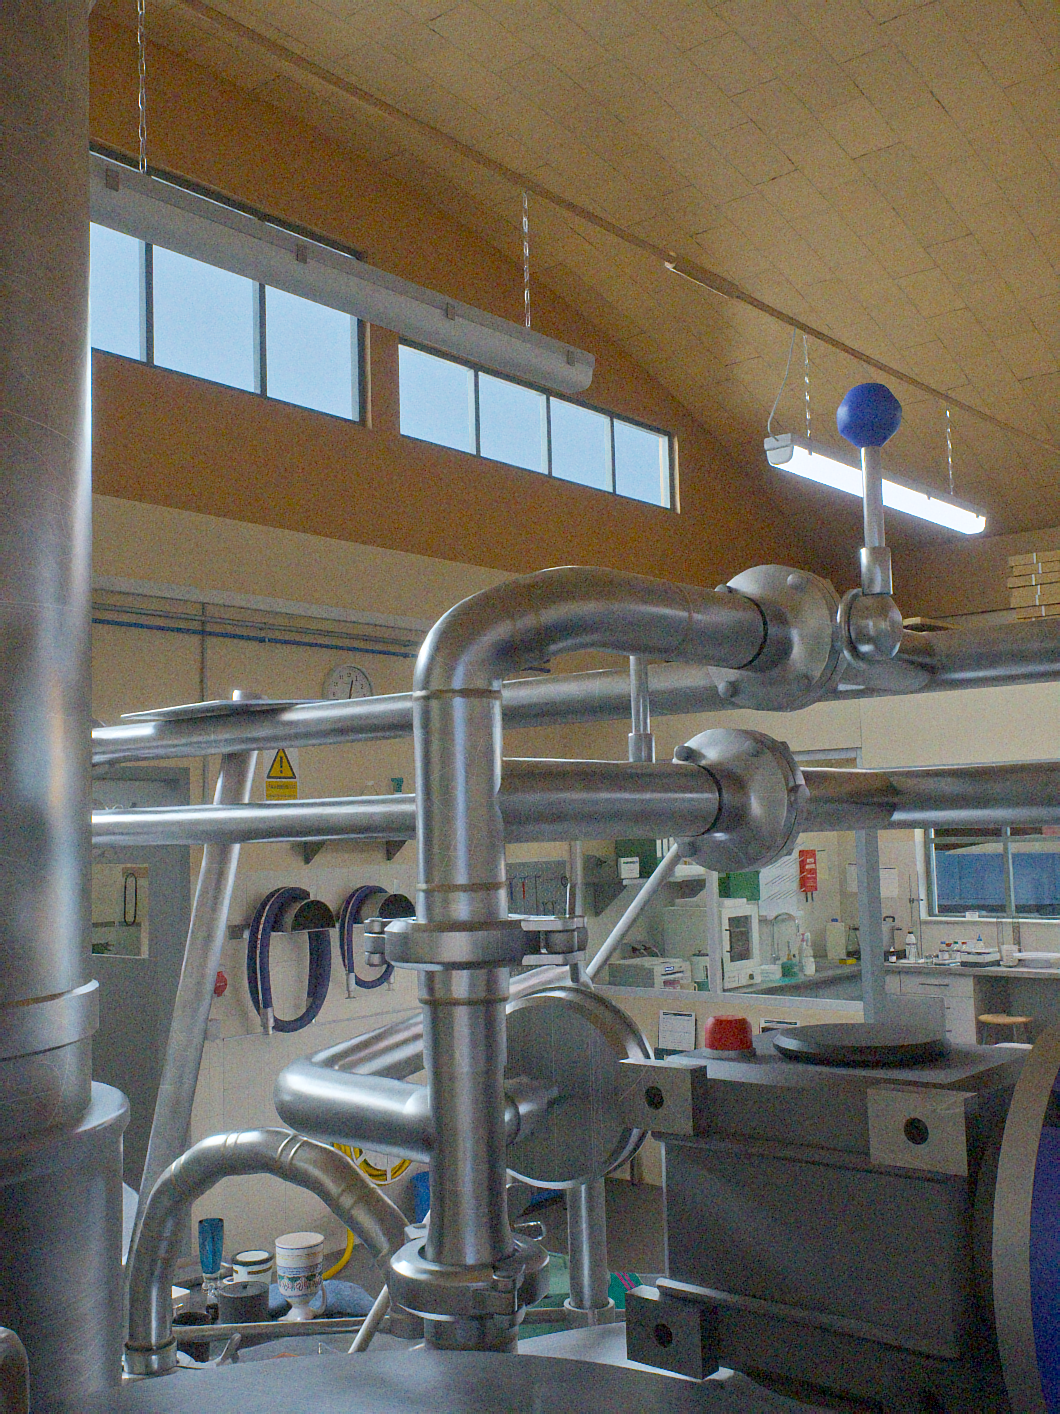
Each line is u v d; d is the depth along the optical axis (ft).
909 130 21.276
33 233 1.899
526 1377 1.616
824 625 2.381
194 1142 19.081
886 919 32.719
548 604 1.963
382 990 21.934
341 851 21.495
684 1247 1.886
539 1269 1.867
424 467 23.560
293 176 21.792
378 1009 21.840
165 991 19.256
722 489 30.820
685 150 22.231
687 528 29.625
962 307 25.293
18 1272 1.714
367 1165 20.775
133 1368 3.466
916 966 30.054
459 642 1.933
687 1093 1.847
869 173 22.340
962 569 31.829
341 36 19.856
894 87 20.403
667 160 22.521
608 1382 1.604
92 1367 1.833
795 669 2.405
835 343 15.337
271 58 20.395
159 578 19.321
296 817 4.070
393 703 3.848
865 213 23.309
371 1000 21.741
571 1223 3.896
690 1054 1.945
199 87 20.517
